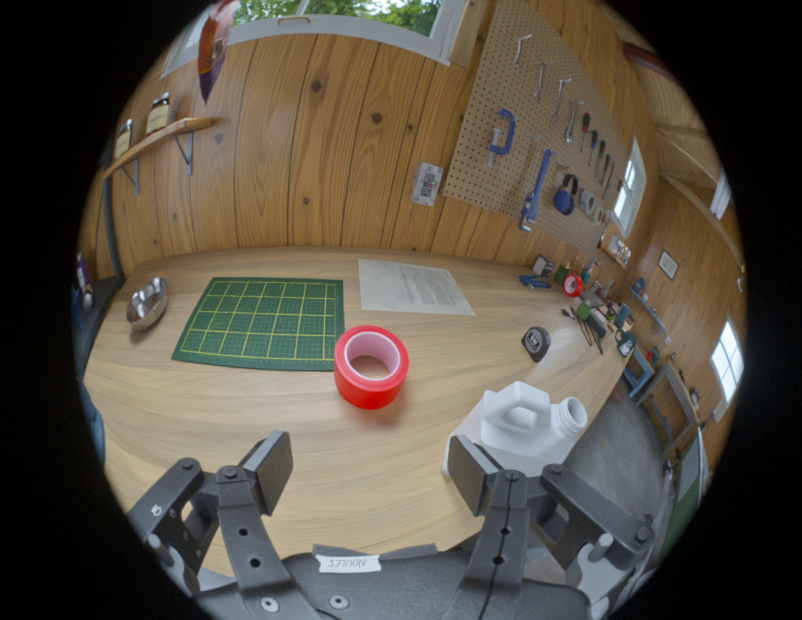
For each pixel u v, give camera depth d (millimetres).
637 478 883
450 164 570
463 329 494
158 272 307
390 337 341
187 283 334
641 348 1916
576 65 334
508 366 440
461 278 686
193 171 293
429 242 748
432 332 458
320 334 368
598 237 1127
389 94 407
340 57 297
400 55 335
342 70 324
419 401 329
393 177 565
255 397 247
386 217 637
